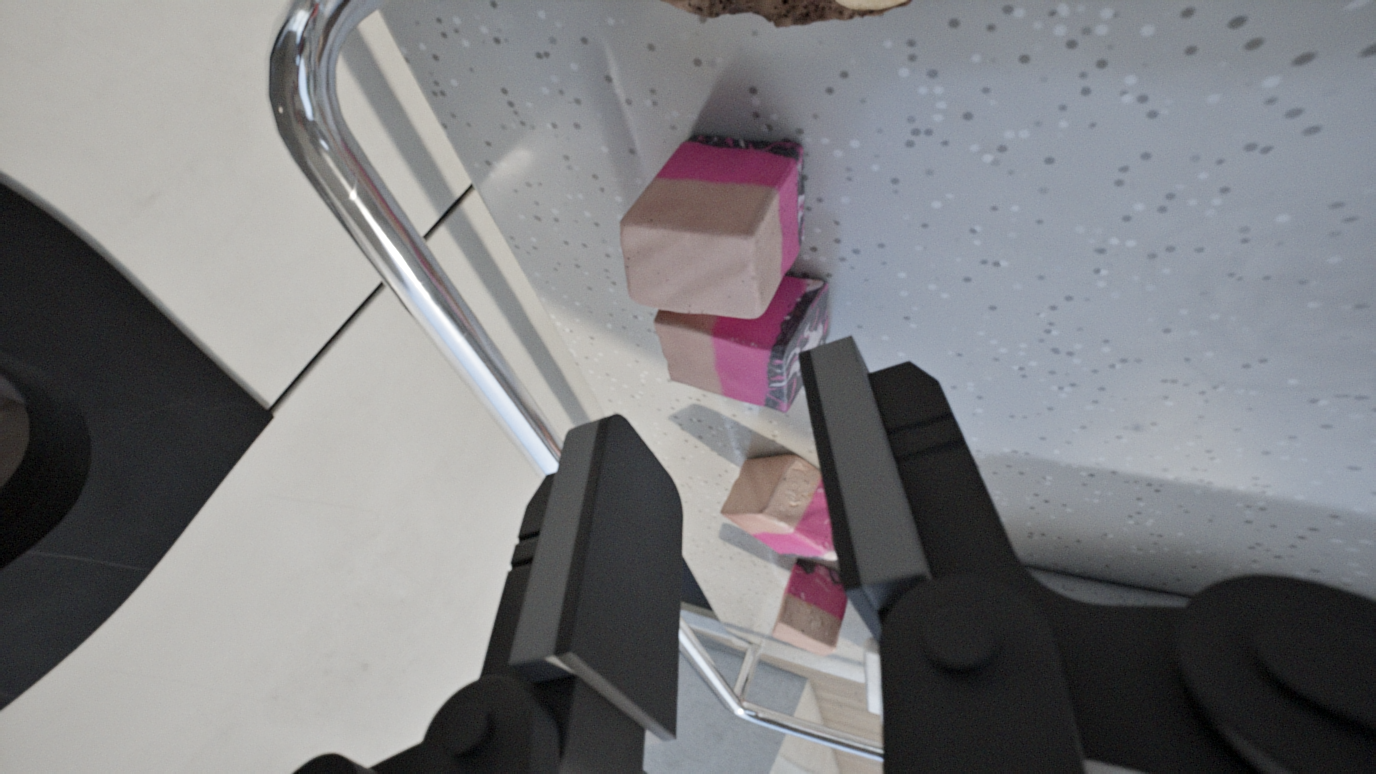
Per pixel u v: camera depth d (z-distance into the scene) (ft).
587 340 0.764
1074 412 0.576
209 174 0.752
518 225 0.642
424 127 1.036
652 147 0.510
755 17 0.403
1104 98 0.365
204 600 0.814
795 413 0.732
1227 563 0.671
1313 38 0.312
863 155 0.452
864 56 0.399
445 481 1.200
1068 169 0.408
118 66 0.651
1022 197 0.435
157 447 0.730
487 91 0.523
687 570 7.641
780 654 1.577
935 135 0.423
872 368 0.625
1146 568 0.733
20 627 0.654
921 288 0.527
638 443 0.315
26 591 0.649
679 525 0.323
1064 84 0.368
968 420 0.637
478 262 1.189
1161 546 0.689
